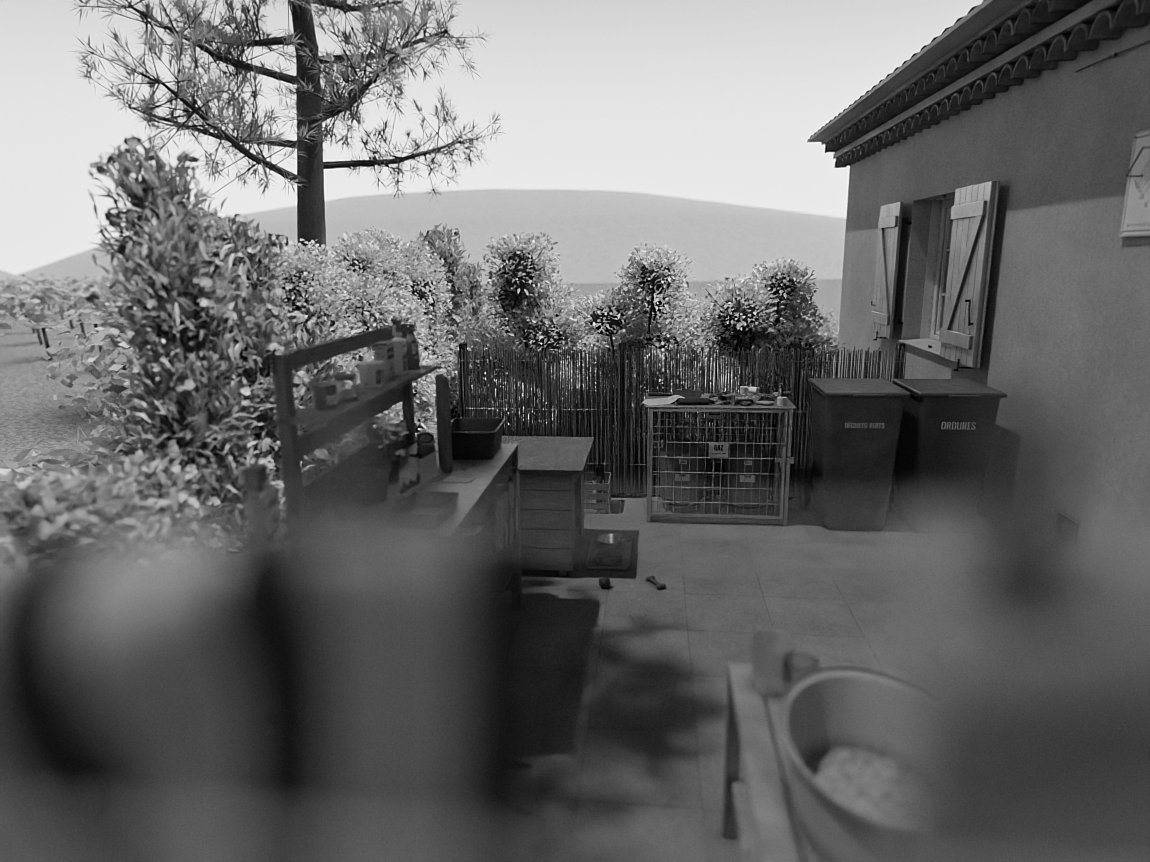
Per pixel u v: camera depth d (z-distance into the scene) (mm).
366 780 232
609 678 3181
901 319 6804
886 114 6430
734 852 2247
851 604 3827
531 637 3534
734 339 5843
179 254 3069
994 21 4306
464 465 3309
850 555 4450
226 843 248
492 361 5479
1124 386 3561
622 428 5489
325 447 209
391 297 5148
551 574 4235
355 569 214
